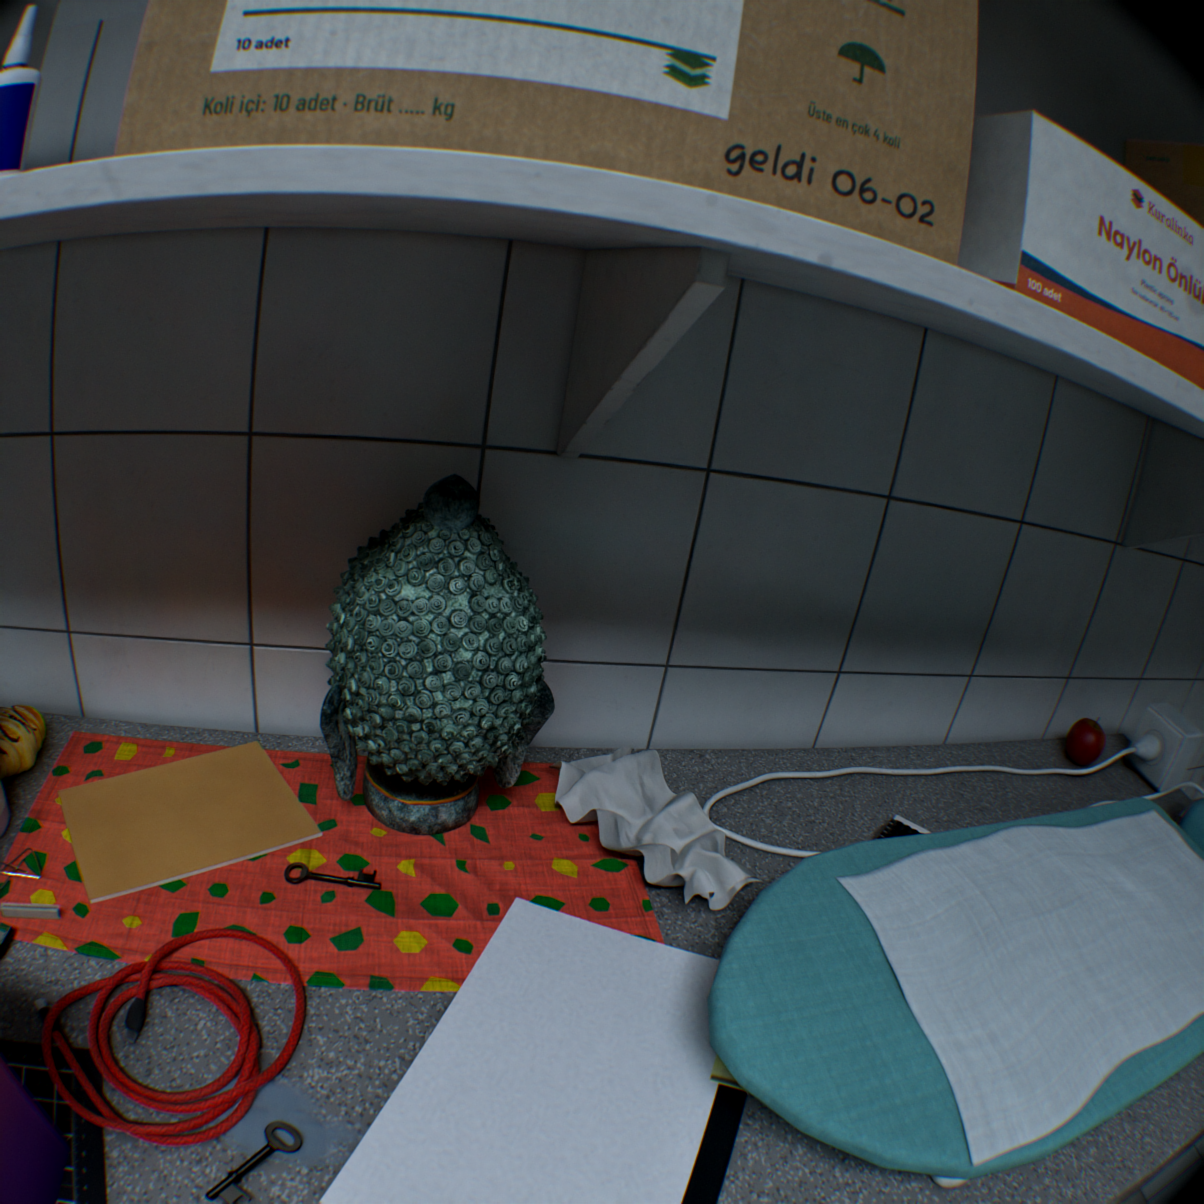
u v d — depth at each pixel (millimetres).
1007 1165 295
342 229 546
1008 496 751
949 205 309
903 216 310
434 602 510
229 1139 340
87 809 559
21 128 258
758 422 675
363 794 665
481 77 257
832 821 718
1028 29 505
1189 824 656
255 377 587
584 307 581
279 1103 374
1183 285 336
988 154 336
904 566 768
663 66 265
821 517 727
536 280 591
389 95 254
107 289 524
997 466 733
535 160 262
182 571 648
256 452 615
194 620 671
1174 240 322
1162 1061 337
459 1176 348
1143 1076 329
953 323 429
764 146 287
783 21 258
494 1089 410
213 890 524
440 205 287
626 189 272
